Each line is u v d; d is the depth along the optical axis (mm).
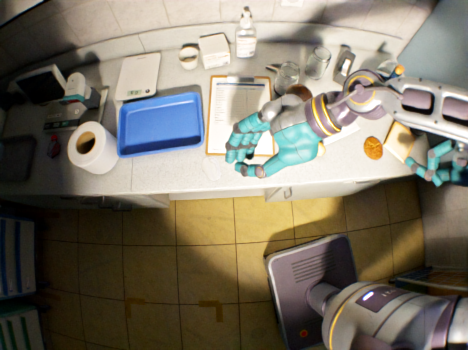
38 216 1604
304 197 1356
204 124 759
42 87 631
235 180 704
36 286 1264
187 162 726
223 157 725
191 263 1480
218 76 808
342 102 343
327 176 694
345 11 683
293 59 825
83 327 1349
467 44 415
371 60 822
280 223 1528
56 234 1560
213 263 1475
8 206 1469
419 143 709
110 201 1151
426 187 1414
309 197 1376
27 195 724
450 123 202
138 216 1581
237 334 1330
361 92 297
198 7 701
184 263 1482
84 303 1406
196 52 805
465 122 189
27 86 613
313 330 1071
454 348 245
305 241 1485
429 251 1320
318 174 697
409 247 1406
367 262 1410
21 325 982
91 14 649
